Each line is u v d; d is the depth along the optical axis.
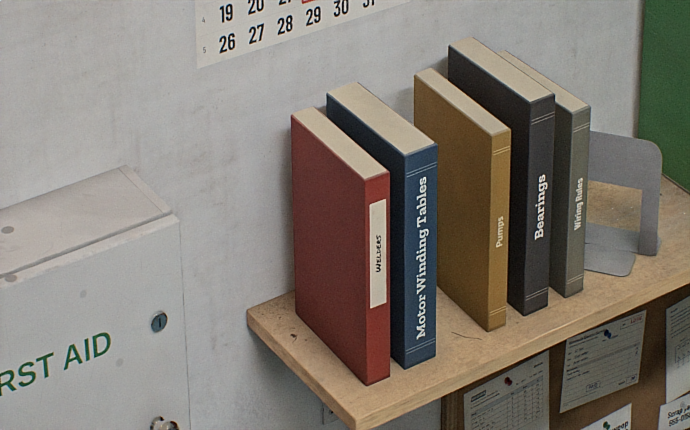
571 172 2.399
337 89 2.363
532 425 2.831
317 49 2.386
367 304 2.286
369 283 2.276
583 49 2.639
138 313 2.203
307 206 2.355
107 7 2.198
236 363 2.491
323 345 2.401
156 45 2.253
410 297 2.320
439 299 2.476
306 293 2.413
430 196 2.281
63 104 2.211
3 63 2.149
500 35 2.546
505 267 2.392
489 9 2.520
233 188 2.389
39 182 2.229
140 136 2.285
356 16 2.400
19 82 2.169
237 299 2.454
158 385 2.256
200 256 2.397
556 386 2.831
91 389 2.204
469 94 2.425
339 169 2.263
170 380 2.264
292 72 2.377
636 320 2.877
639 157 2.495
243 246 2.430
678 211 2.632
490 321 2.411
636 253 2.553
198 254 2.394
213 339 2.455
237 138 2.365
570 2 2.595
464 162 2.370
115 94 2.245
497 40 2.546
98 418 2.224
